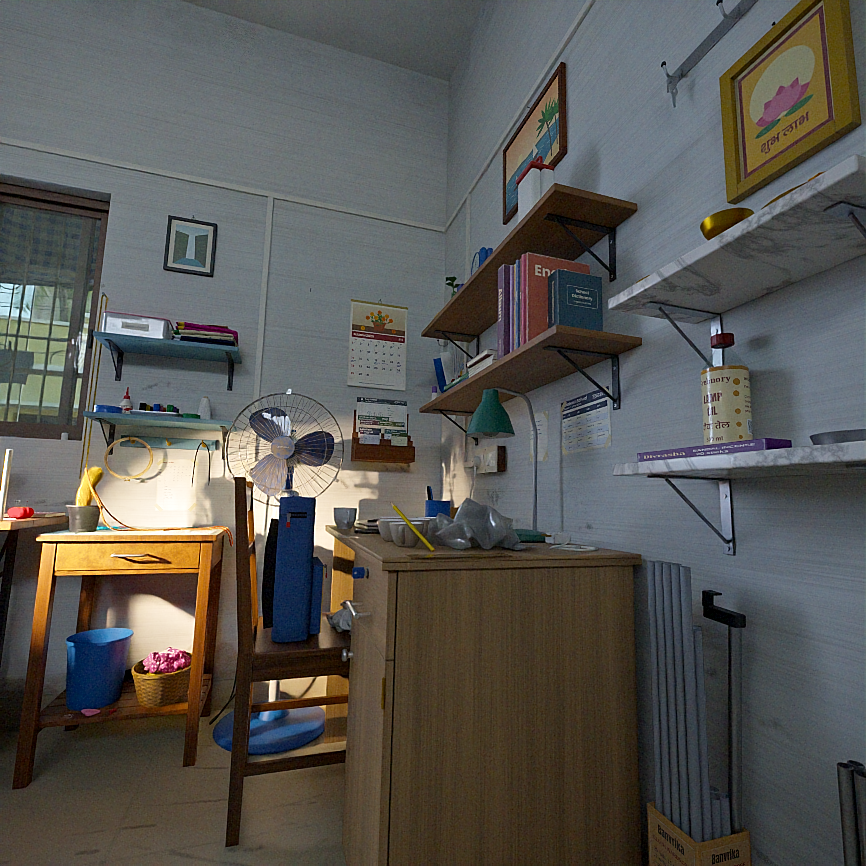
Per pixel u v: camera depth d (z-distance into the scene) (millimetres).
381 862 794
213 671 1913
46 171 1975
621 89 1200
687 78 997
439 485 2339
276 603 1347
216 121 2212
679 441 957
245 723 1224
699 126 959
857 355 669
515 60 1814
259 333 2149
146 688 1563
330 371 2240
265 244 2204
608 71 1256
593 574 977
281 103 2318
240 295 2155
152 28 2172
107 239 2015
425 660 852
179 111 2166
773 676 751
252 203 2219
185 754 1528
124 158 2072
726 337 812
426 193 2503
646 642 1007
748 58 839
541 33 1628
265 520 2078
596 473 1199
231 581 2009
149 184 2091
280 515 1385
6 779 1437
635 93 1149
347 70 2446
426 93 2573
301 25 2330
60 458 1874
